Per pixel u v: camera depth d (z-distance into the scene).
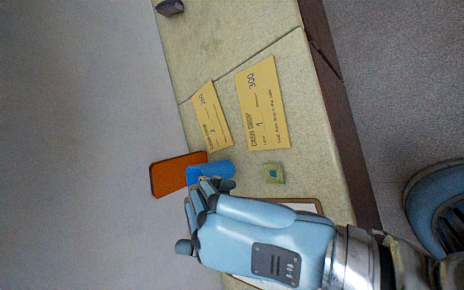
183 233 0.431
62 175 0.288
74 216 0.289
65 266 0.270
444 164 0.683
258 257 0.136
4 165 0.245
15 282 0.232
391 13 0.767
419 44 0.727
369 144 0.894
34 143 0.271
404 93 0.780
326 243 0.125
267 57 0.283
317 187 0.263
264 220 0.139
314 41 0.327
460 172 0.589
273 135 0.294
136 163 0.380
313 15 0.398
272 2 0.263
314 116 0.250
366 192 0.523
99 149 0.334
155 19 0.499
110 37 0.392
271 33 0.272
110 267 0.311
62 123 0.301
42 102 0.287
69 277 0.270
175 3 0.374
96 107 0.344
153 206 0.389
